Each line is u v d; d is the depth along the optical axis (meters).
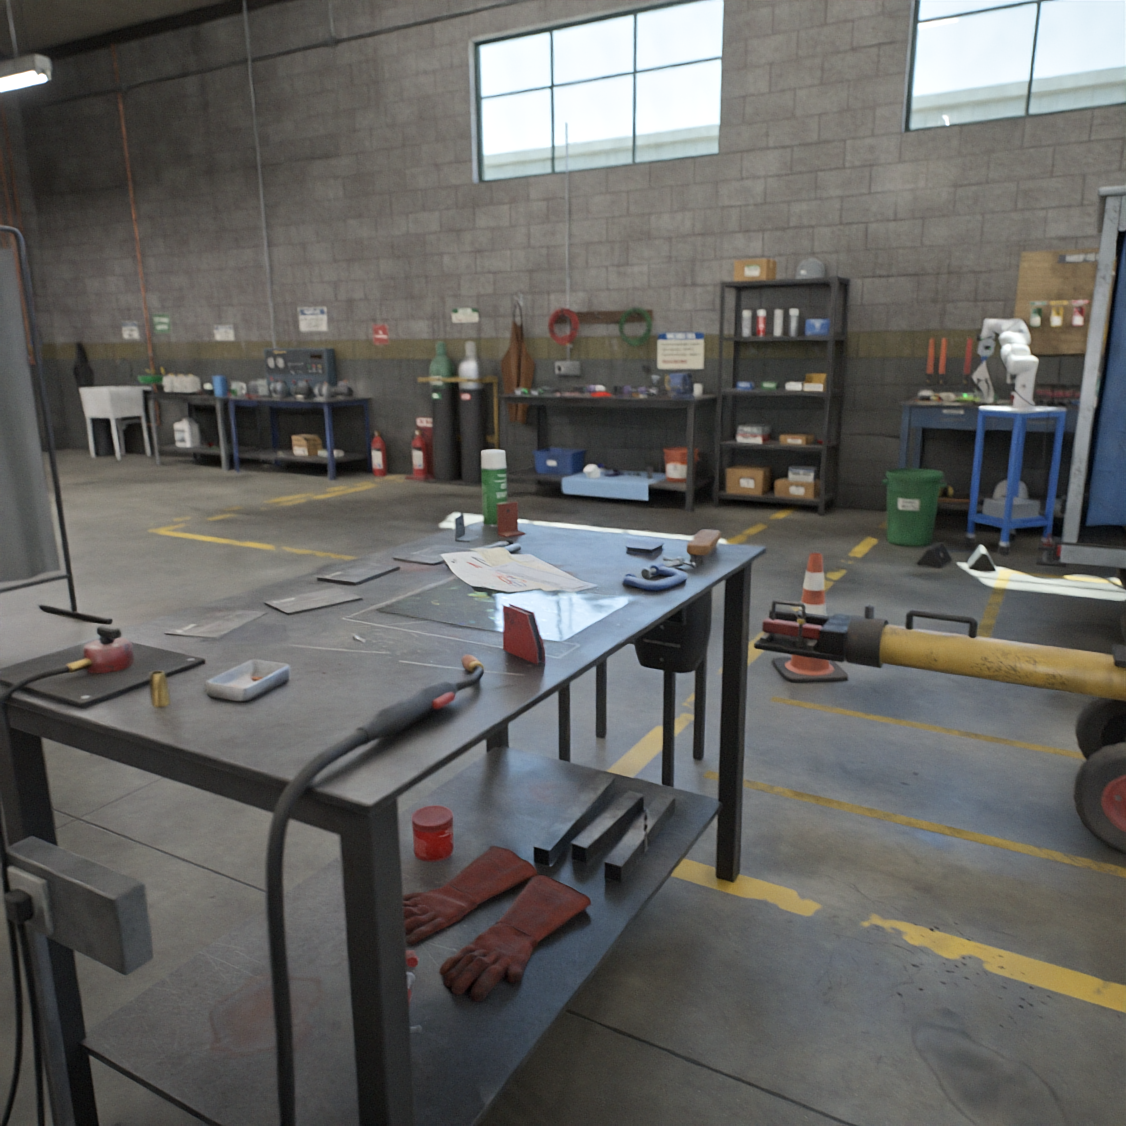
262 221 9.830
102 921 1.235
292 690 1.277
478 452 8.775
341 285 9.481
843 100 6.776
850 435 7.256
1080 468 3.626
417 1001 1.586
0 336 4.194
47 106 11.138
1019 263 6.439
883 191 6.768
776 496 7.294
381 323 9.328
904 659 2.780
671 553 2.085
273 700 1.242
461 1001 1.585
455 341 8.927
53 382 12.096
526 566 1.956
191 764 1.146
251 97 9.543
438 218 8.725
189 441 10.612
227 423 10.764
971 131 6.417
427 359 9.143
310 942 1.746
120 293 11.208
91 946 1.263
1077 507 3.660
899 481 5.935
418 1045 1.488
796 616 2.920
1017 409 5.568
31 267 11.699
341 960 1.694
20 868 1.316
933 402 6.402
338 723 1.163
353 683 1.301
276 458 9.623
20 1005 1.397
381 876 1.027
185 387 10.343
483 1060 1.455
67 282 11.660
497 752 2.545
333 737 1.122
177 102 10.072
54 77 10.960
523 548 2.152
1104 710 2.764
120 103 10.470
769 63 6.977
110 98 10.571
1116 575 4.717
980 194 6.469
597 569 1.944
